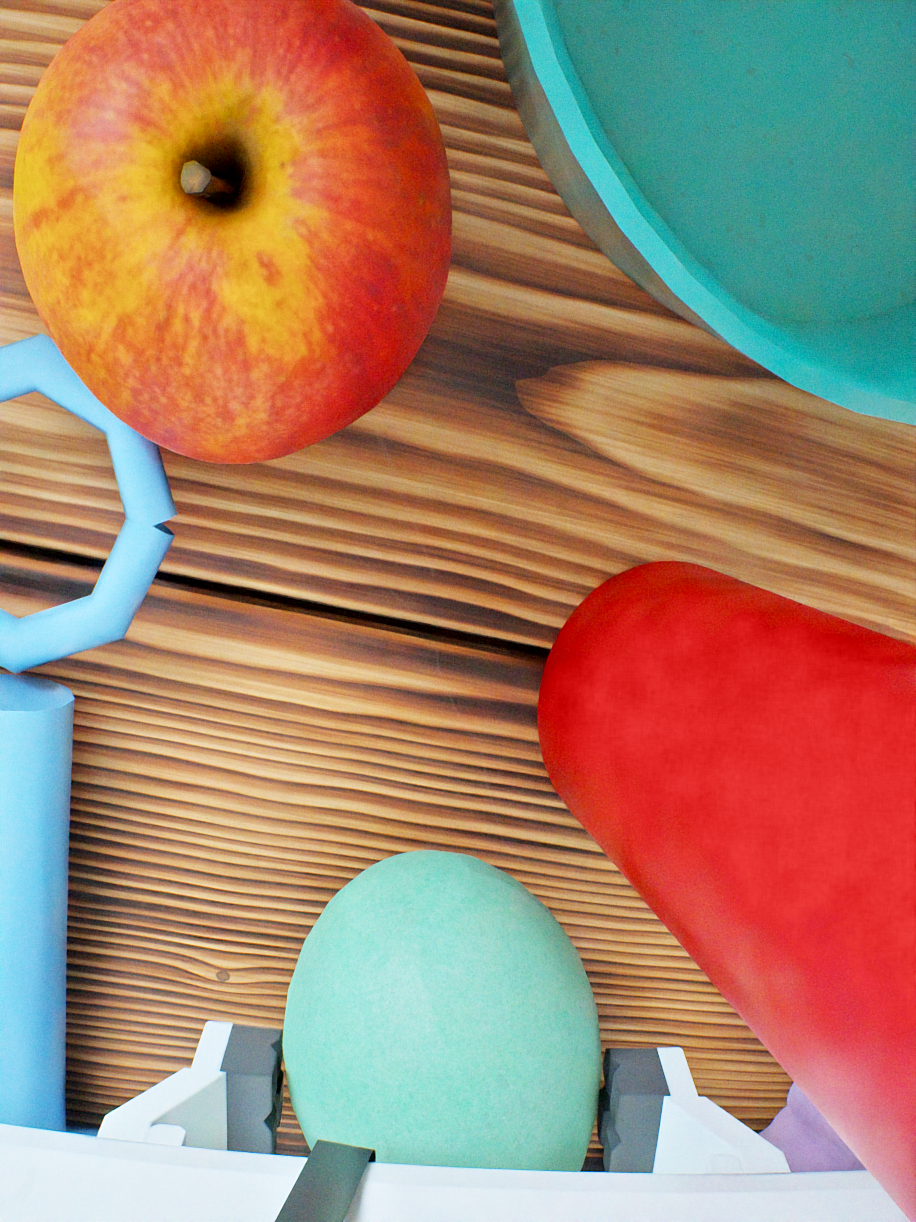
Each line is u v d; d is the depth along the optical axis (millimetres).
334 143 146
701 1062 256
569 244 220
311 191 146
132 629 214
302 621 221
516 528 227
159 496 192
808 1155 237
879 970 108
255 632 219
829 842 123
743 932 136
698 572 215
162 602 214
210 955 227
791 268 220
